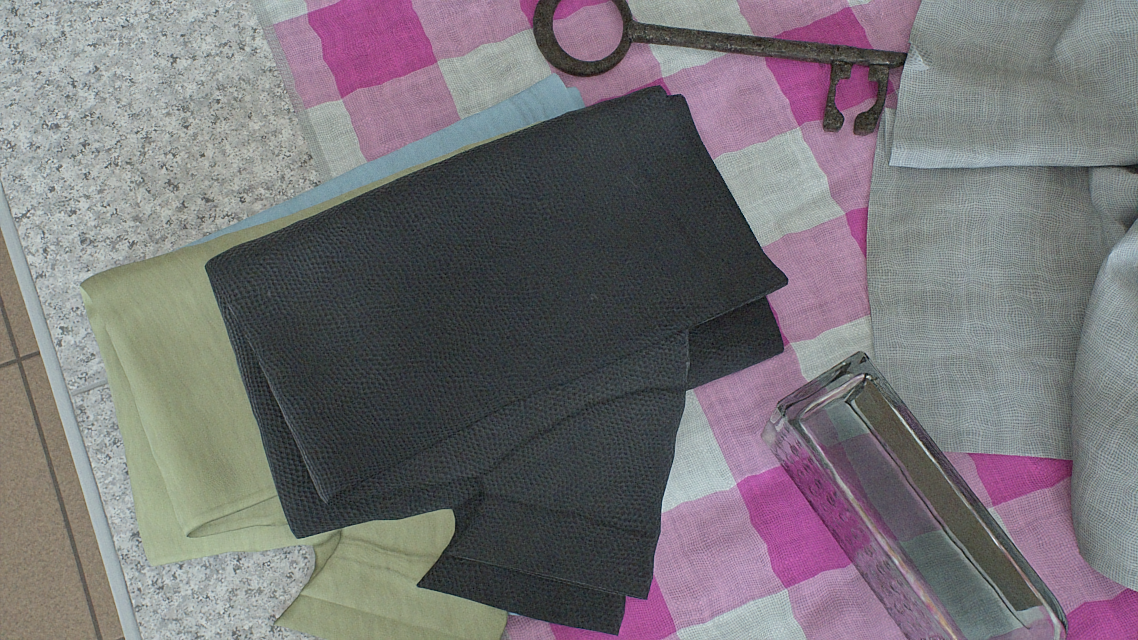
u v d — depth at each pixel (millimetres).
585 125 481
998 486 460
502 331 453
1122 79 487
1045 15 512
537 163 472
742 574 452
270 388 448
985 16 512
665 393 461
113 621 1321
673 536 456
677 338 466
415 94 508
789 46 503
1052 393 467
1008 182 485
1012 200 485
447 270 459
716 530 457
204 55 515
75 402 475
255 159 502
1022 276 481
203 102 509
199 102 509
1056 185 489
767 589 451
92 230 494
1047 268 482
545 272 461
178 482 437
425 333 453
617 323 460
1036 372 469
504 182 469
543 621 449
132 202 497
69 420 473
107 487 466
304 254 457
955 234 481
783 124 502
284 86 511
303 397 440
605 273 465
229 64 514
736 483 461
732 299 470
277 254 457
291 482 442
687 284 470
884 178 493
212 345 460
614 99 491
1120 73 488
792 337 477
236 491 444
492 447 448
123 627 452
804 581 451
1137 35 487
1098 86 493
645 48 512
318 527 444
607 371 458
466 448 447
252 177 500
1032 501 458
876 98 504
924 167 488
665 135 493
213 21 519
